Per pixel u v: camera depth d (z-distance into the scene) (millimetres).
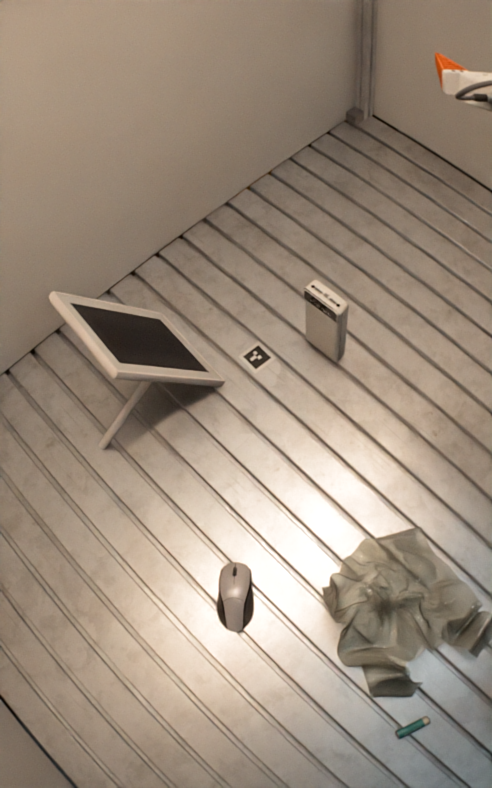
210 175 1257
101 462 1115
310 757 884
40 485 1106
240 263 1272
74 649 977
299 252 1272
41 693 958
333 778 865
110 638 982
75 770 887
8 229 1004
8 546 1061
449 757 848
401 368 1143
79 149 997
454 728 869
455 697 891
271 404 1135
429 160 1359
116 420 1098
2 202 960
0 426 1162
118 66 933
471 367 1132
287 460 1101
